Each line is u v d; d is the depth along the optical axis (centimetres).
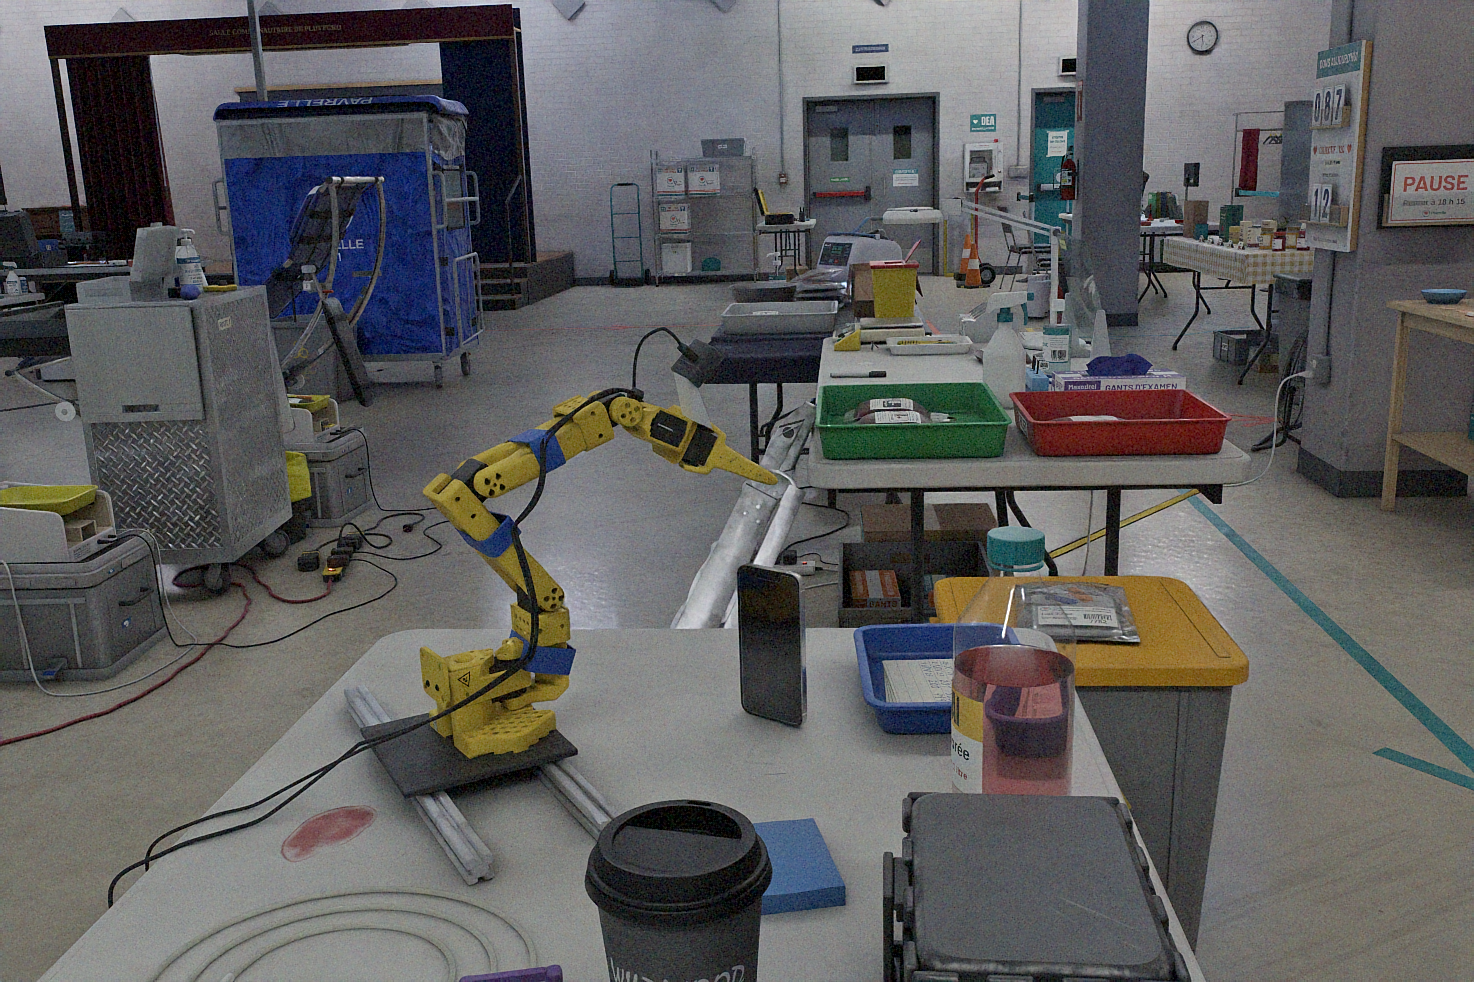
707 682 128.5
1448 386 466.2
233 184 780.9
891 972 72.4
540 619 110.3
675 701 124.1
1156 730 179.3
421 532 473.3
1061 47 1478.5
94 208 1408.6
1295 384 552.6
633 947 64.7
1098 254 997.3
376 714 118.6
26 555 340.5
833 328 421.1
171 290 390.8
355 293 790.6
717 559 235.1
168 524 395.1
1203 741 179.2
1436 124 445.9
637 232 1568.4
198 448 389.6
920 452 224.7
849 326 393.1
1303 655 327.5
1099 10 956.2
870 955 82.8
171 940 87.1
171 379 380.9
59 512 341.5
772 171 1538.0
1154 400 248.7
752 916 66.1
